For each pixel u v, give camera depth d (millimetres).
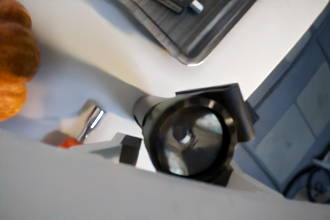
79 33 190
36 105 186
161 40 180
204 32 215
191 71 222
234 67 234
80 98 196
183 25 210
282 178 1373
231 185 89
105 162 54
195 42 214
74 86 194
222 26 199
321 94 1395
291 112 1330
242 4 203
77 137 199
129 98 208
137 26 203
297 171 1409
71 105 195
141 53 206
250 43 237
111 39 198
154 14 202
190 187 51
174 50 184
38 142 54
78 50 191
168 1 190
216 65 228
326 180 1523
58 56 187
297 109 1342
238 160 1259
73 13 186
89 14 190
